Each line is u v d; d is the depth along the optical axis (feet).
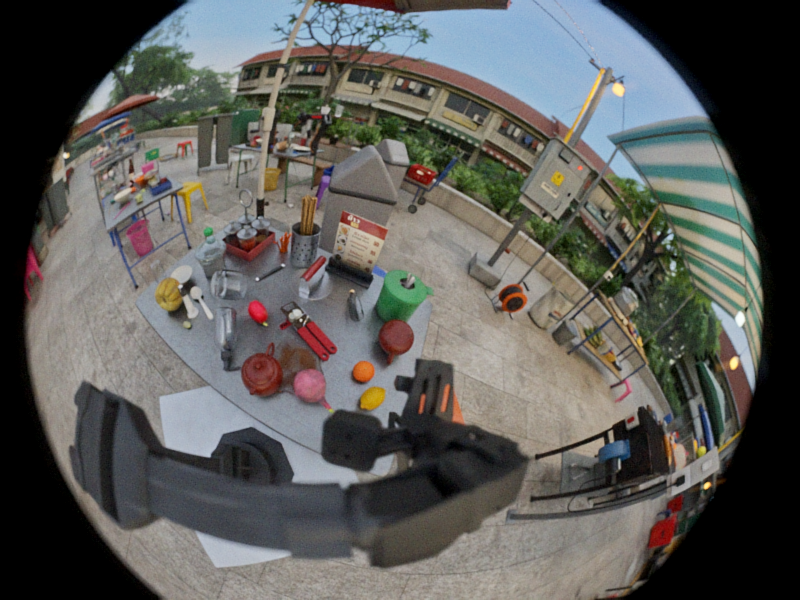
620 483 1.125
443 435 0.465
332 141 8.185
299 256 2.063
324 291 2.084
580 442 2.488
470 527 0.262
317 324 1.829
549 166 3.755
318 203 6.240
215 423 1.184
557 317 6.170
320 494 0.253
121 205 1.433
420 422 0.621
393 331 1.752
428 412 0.678
